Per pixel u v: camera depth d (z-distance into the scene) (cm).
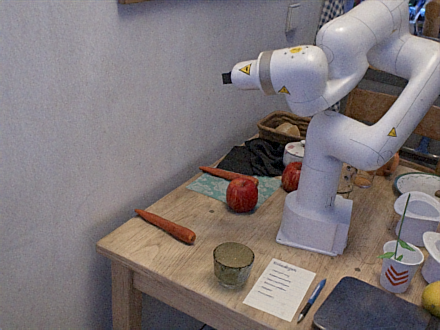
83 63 84.2
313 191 99.4
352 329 81.0
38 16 73.3
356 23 84.9
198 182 124.3
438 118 163.1
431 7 174.7
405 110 86.5
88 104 88.3
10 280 84.9
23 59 73.3
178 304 98.5
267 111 163.1
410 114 86.9
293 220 102.2
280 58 82.8
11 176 78.1
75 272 100.1
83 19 81.1
